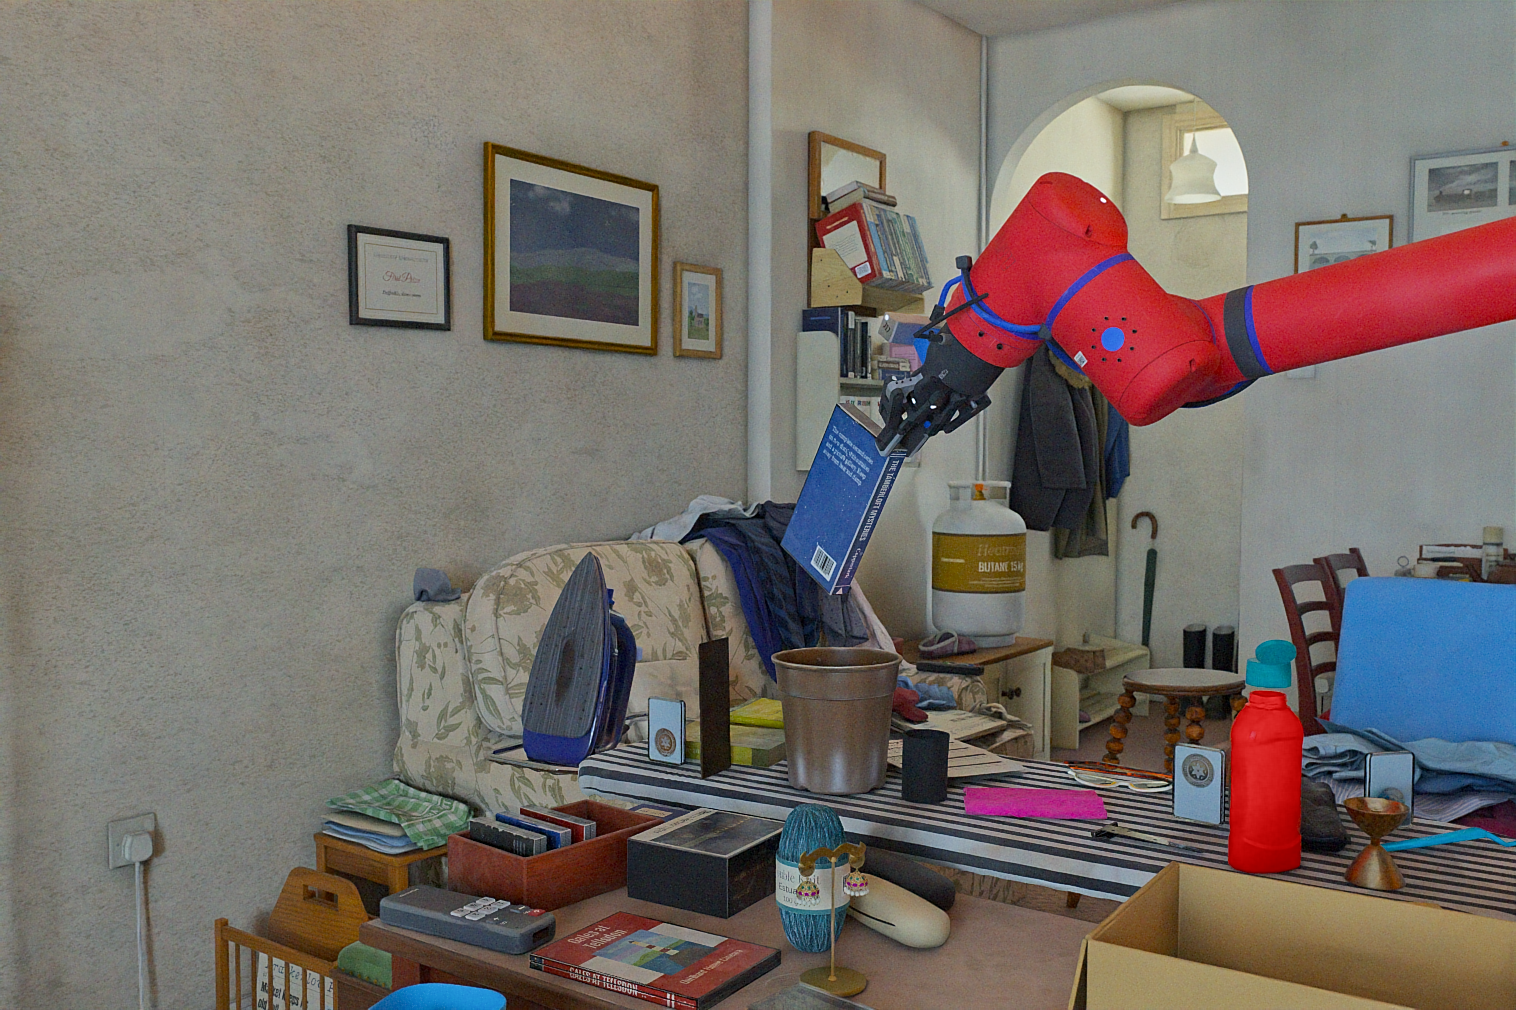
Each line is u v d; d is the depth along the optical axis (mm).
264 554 2737
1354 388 4396
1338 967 1023
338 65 2845
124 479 2493
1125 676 3448
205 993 2660
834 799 1625
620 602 3005
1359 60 4350
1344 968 1021
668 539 3418
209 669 2645
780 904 1282
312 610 2834
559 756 1911
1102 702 5777
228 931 2537
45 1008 2405
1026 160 5409
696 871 1397
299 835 2825
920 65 4690
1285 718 1349
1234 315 1261
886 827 1535
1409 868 1371
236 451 2678
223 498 2659
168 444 2561
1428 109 4240
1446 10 4200
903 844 1521
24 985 2374
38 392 2362
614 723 2027
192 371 2597
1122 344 1184
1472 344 4194
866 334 4160
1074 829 1502
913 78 4653
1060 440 5177
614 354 3574
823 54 4195
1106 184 6100
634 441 3650
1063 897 3582
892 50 4533
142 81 2498
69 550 2415
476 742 2845
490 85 3191
